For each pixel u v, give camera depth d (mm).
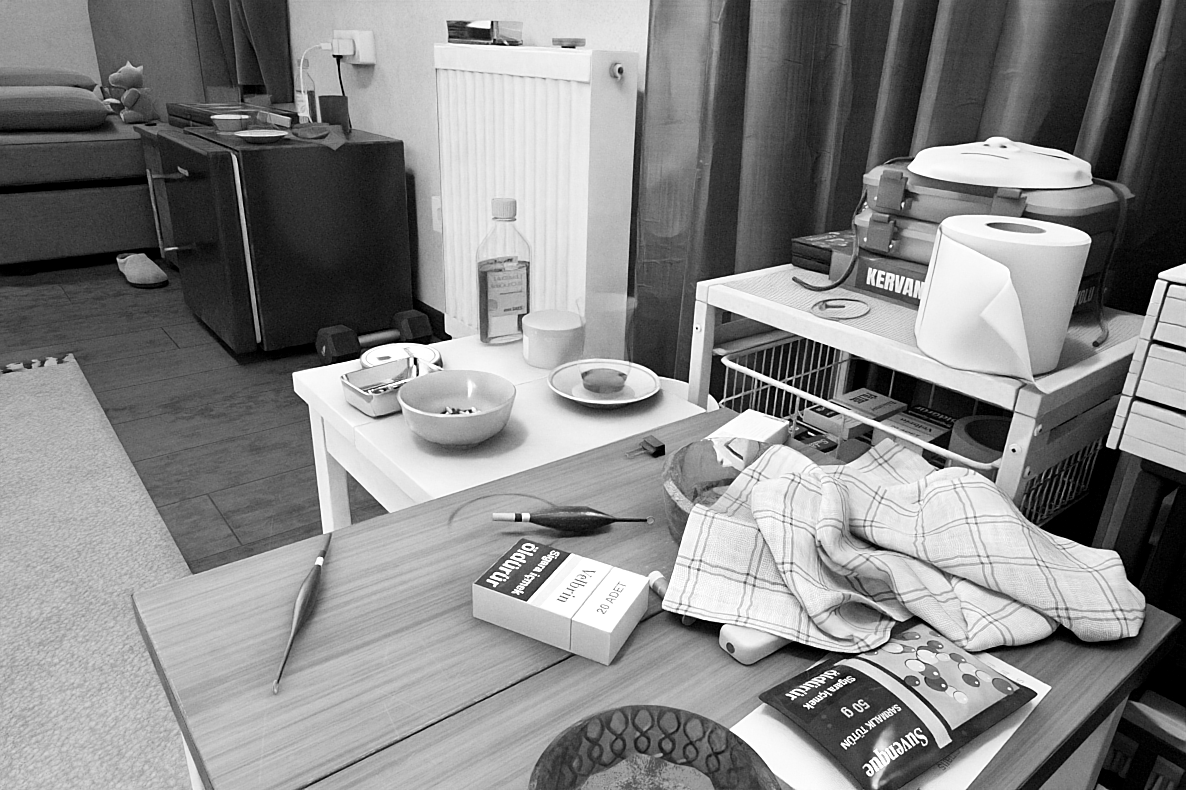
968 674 429
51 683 980
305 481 1454
